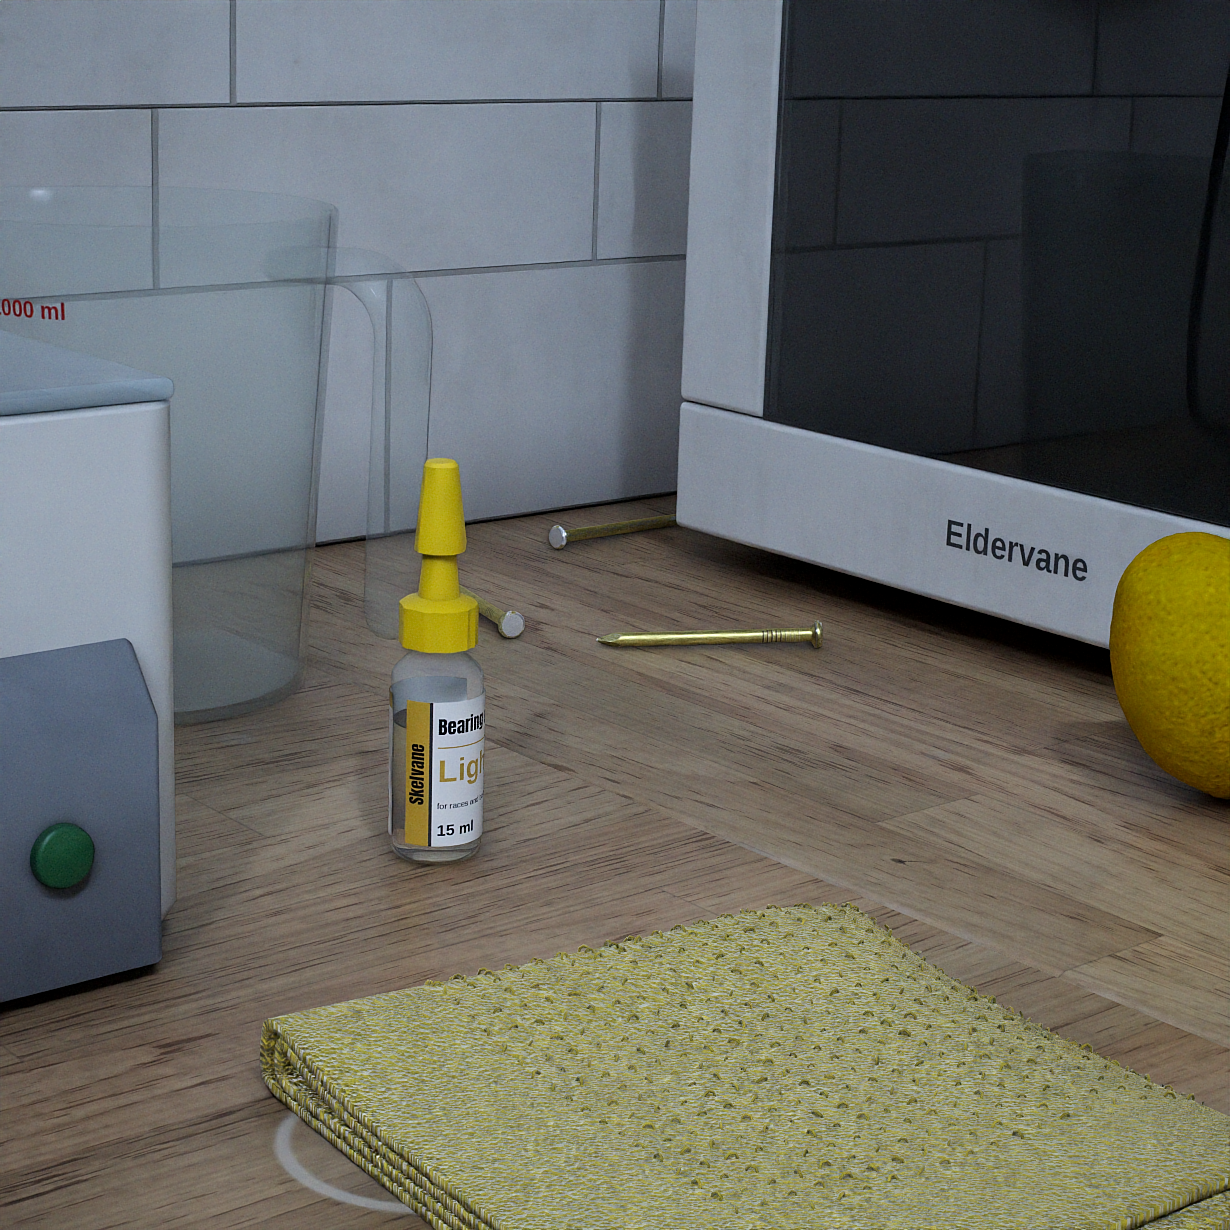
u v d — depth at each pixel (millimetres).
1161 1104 477
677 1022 506
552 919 586
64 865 518
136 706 528
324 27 893
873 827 657
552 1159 445
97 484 521
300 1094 479
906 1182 442
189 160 869
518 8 947
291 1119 481
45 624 520
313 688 763
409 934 574
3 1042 510
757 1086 480
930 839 649
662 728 735
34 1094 487
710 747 719
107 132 846
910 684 790
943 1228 425
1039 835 655
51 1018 522
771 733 734
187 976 546
